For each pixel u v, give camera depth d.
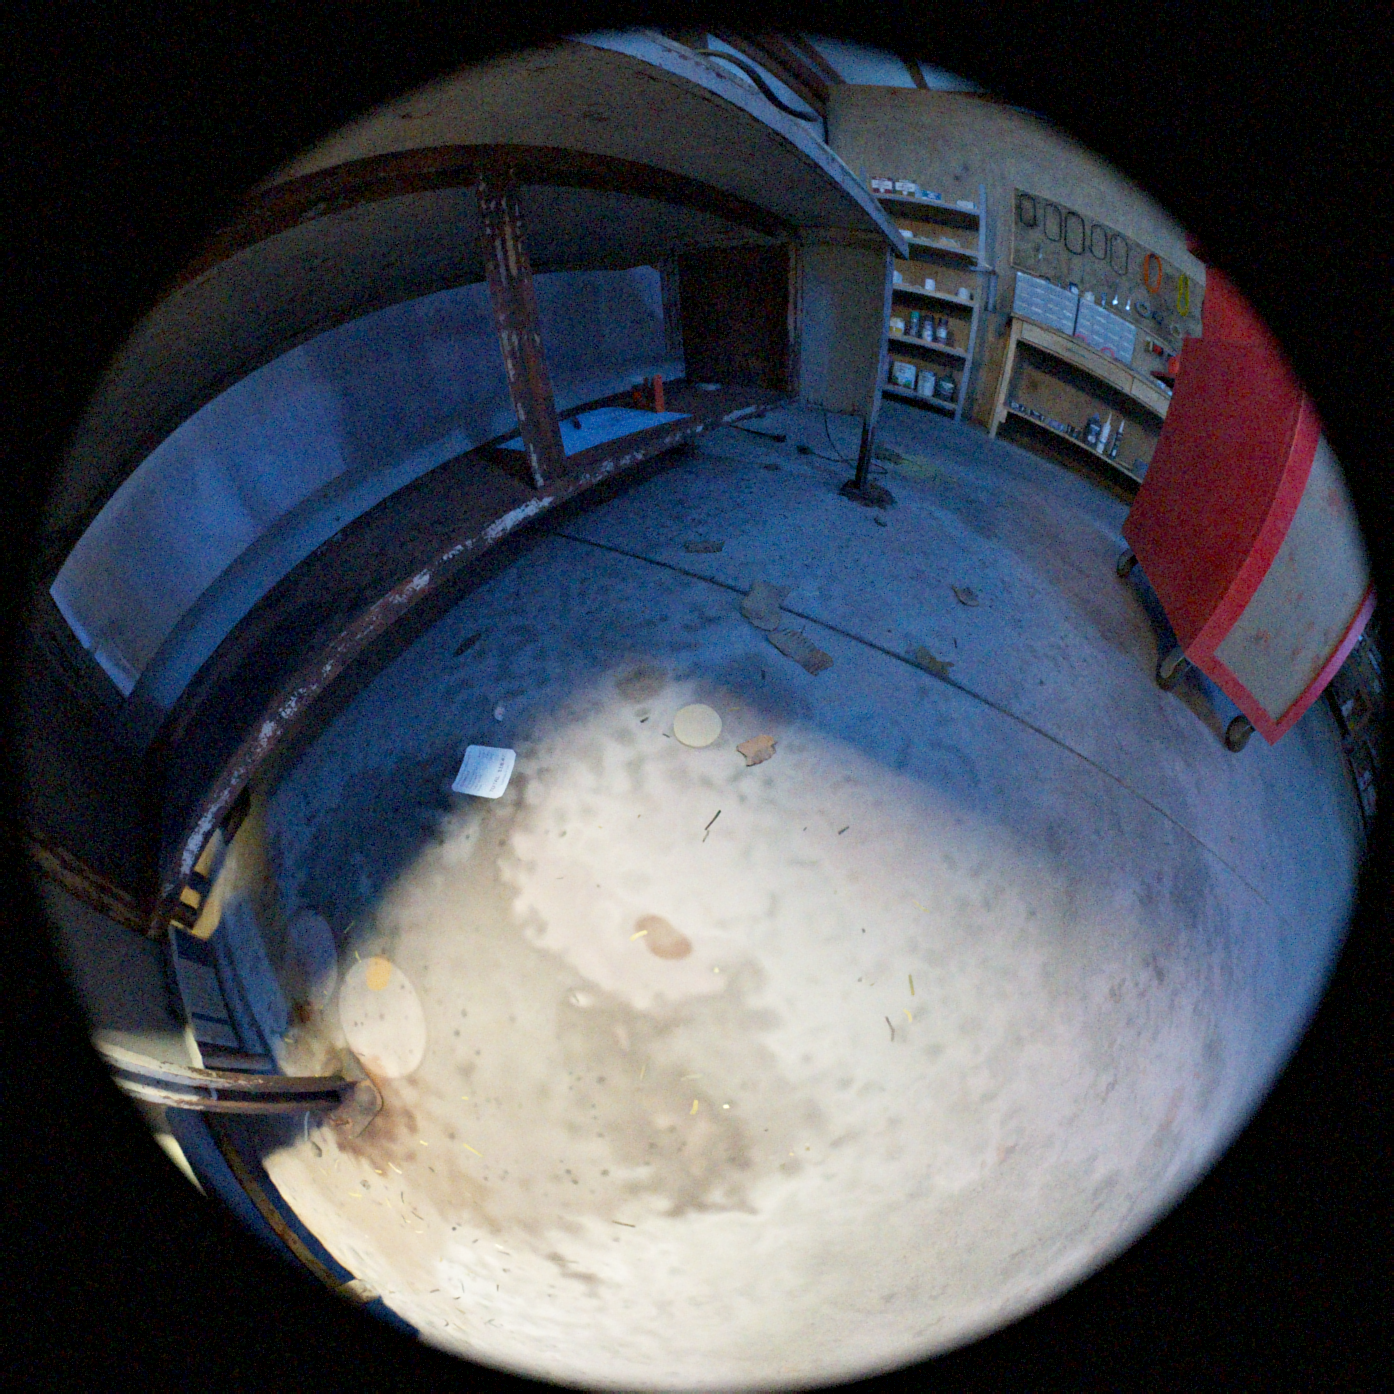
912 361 1.877
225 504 0.353
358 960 0.308
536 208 0.236
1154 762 0.395
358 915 0.344
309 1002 0.256
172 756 0.214
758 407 0.725
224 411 0.228
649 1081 0.263
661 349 1.185
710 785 0.449
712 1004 0.309
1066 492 1.194
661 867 0.395
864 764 0.453
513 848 0.409
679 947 0.345
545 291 0.692
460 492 0.484
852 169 0.706
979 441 1.525
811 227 0.394
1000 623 0.598
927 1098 0.220
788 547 0.736
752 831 0.414
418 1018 0.280
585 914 0.366
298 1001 0.251
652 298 0.979
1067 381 1.228
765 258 0.548
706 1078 0.264
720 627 0.602
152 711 0.209
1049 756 0.433
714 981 0.323
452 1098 0.228
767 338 0.747
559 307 0.768
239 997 0.213
